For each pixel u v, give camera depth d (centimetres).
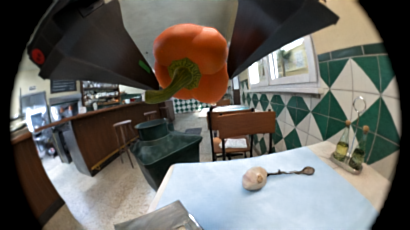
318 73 41.7
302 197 15.9
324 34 24.6
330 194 12.3
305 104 56.7
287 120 81.0
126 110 238.0
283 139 89.1
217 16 179.6
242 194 22.1
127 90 483.8
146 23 161.5
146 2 101.1
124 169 149.8
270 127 67.4
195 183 28.0
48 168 92.5
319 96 42.4
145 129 78.2
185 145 89.0
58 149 130.0
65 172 107.1
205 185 26.9
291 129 76.1
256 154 162.8
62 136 146.7
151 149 76.3
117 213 69.7
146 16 138.8
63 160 140.0
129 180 124.5
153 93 6.8
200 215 18.2
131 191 104.7
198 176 30.5
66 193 63.3
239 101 252.4
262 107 131.4
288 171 25.3
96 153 138.3
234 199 21.2
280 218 13.6
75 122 100.9
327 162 22.0
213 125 88.2
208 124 89.6
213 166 33.9
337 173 16.1
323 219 8.5
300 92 54.5
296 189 18.6
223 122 68.0
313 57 40.2
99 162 128.9
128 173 140.1
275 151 105.0
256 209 17.4
